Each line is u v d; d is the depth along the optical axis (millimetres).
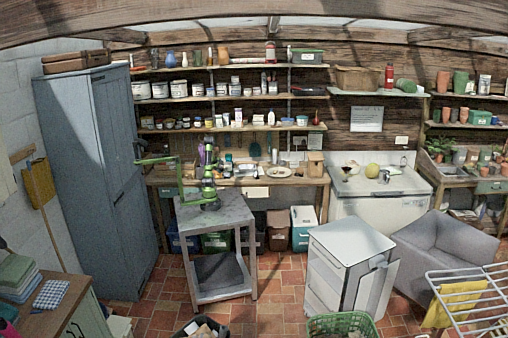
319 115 3119
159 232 3318
